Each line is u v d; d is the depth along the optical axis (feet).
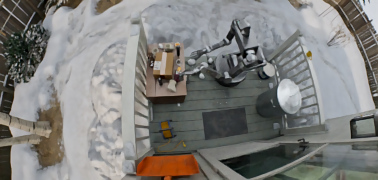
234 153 4.202
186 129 6.342
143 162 3.168
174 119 6.407
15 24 4.063
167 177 2.412
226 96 6.991
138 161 3.229
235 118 6.719
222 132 6.464
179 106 6.599
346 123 3.620
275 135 6.705
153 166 3.134
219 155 4.249
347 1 11.574
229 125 6.592
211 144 6.268
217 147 6.093
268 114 6.295
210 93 6.940
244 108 6.912
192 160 3.511
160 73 4.699
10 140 2.576
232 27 4.740
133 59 3.742
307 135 4.629
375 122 1.227
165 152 5.945
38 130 4.108
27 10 4.865
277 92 5.120
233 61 6.274
